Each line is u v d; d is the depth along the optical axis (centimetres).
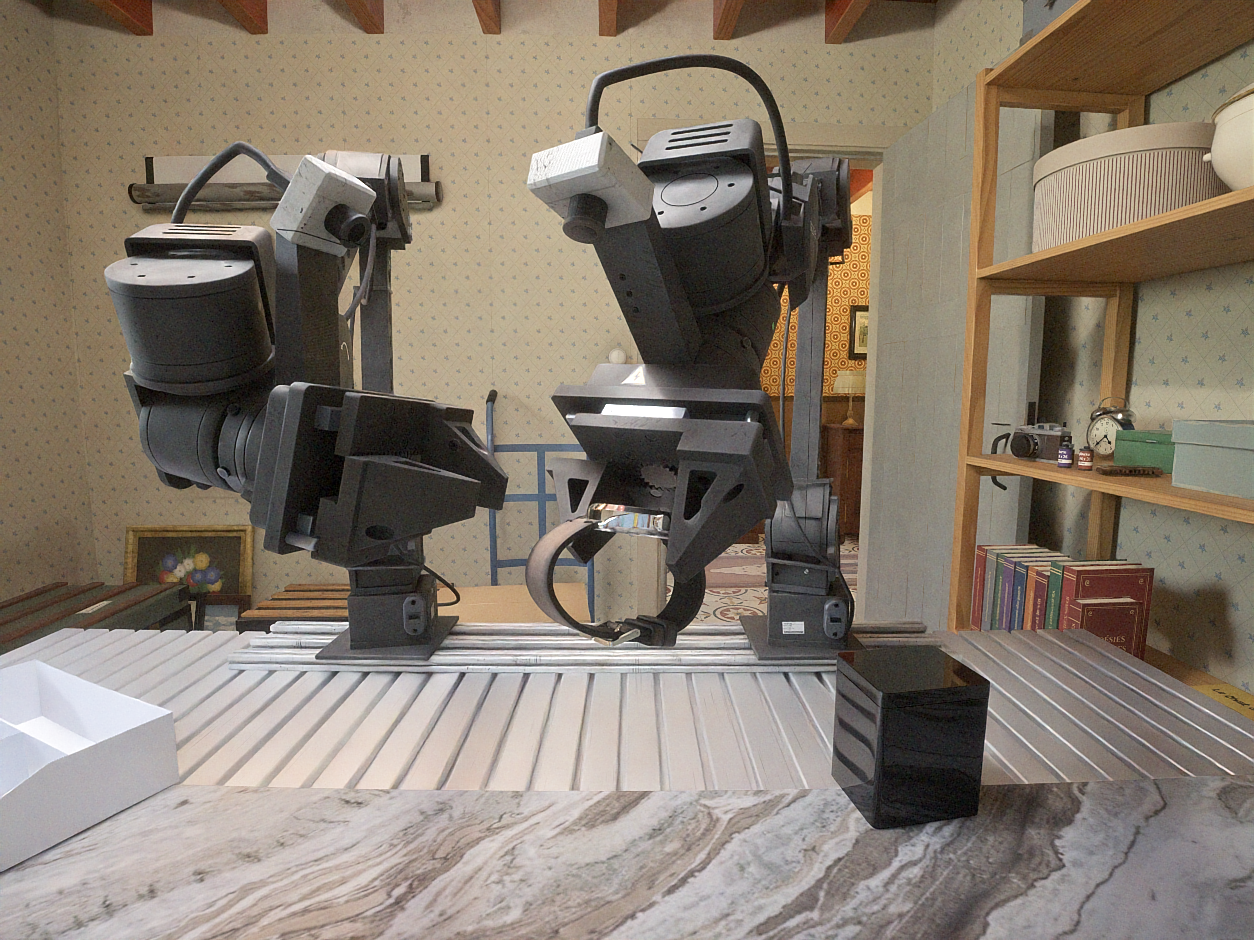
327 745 60.7
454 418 31.7
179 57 222.8
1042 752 59.1
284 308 28.3
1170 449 115.2
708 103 234.5
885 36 234.6
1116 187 111.5
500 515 249.6
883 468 243.0
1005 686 72.7
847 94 236.5
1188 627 133.4
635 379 29.3
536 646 81.6
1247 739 60.1
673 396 27.2
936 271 204.0
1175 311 136.3
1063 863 44.5
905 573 226.7
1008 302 168.8
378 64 226.9
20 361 209.9
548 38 228.8
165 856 45.0
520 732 63.5
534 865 45.1
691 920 40.3
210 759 57.9
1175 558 136.9
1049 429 133.9
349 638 80.6
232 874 43.5
